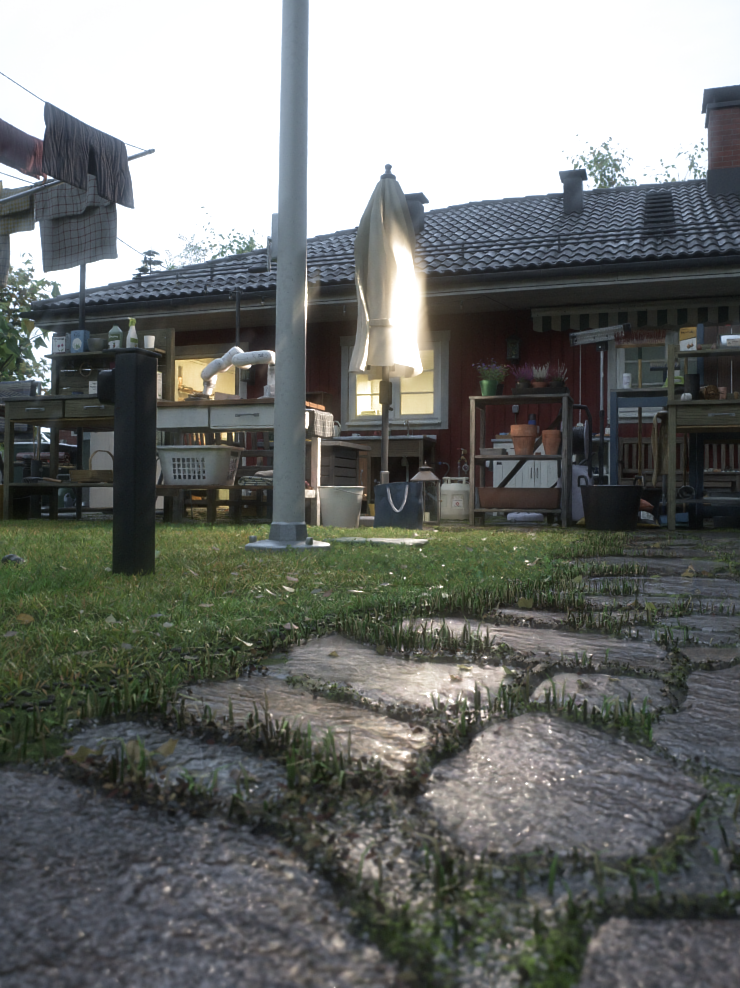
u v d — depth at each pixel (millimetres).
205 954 357
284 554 2605
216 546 2930
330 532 4105
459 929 376
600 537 3959
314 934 375
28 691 813
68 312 10524
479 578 1827
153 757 630
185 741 671
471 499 5866
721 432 5684
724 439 5830
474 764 619
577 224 10556
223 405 5076
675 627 1280
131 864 445
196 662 971
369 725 721
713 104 11456
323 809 526
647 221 9830
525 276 8636
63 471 13893
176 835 485
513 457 5772
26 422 5610
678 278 8242
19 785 564
